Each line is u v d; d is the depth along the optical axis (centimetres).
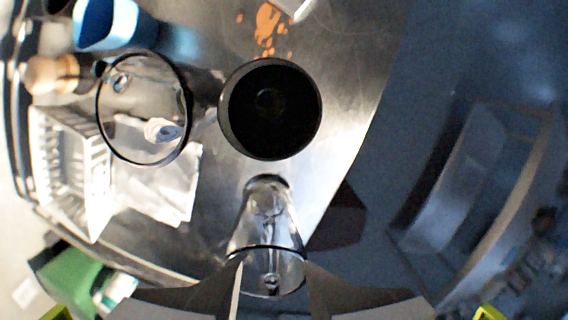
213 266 34.1
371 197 144.8
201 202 29.3
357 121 26.2
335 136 26.8
